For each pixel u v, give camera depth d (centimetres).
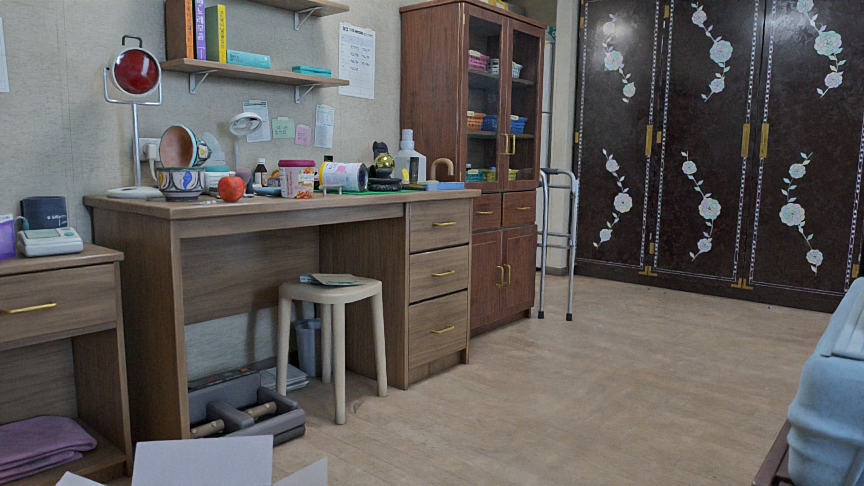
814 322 323.7
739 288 374.7
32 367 168.0
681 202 387.6
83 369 171.3
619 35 402.5
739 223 366.2
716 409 208.9
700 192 379.3
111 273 148.1
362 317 232.9
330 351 226.5
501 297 297.1
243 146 218.7
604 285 411.7
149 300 158.0
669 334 298.5
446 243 232.2
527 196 306.6
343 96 252.9
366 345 233.0
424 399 214.7
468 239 243.2
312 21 236.4
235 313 218.3
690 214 384.7
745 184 361.8
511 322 315.9
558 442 183.5
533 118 310.7
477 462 170.8
